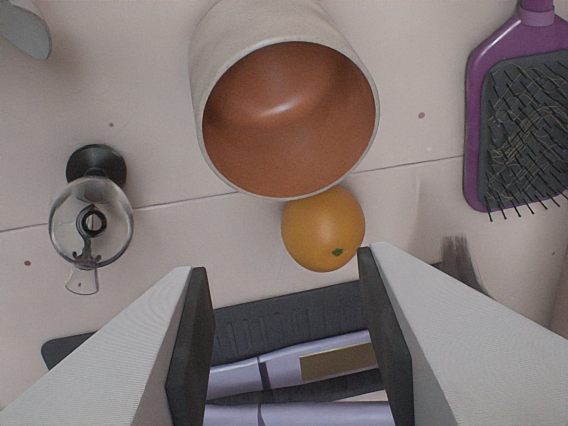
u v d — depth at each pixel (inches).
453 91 15.35
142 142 14.73
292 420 16.72
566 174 16.63
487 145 15.65
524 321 2.61
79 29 13.04
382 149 15.92
